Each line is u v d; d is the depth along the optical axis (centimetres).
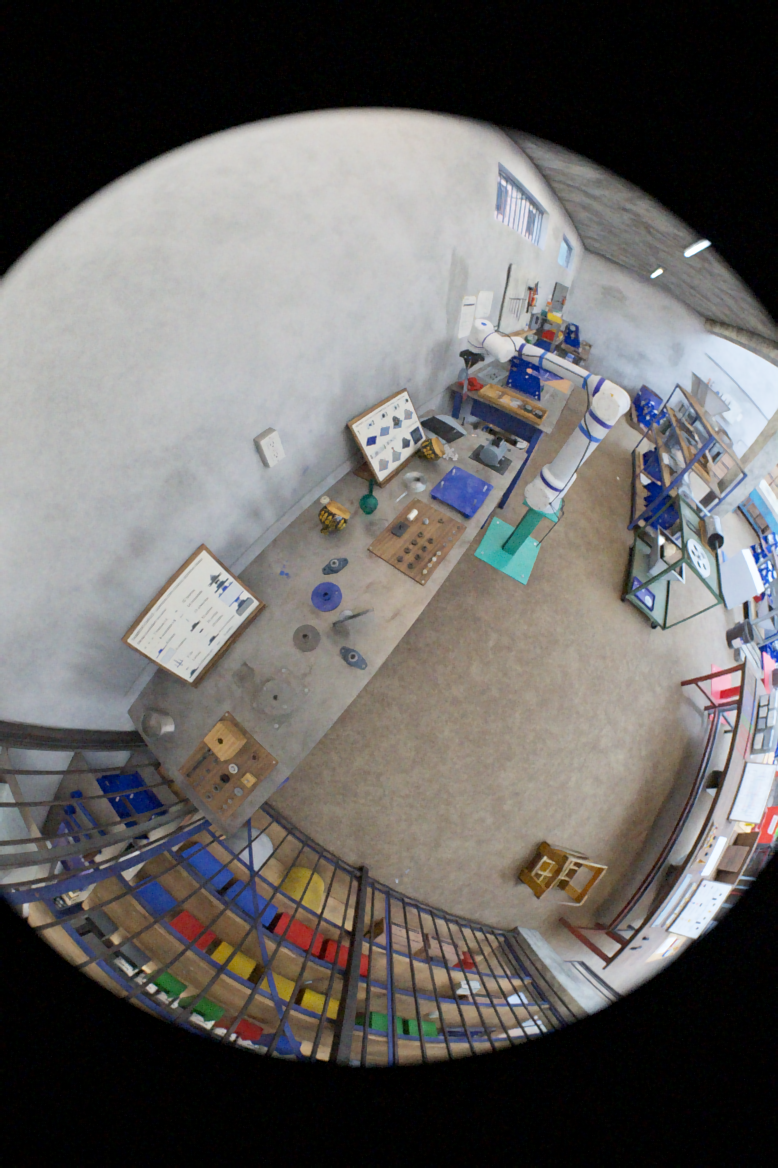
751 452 71.4
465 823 126.4
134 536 61.1
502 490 127.1
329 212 29.3
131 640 71.3
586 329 308.9
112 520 52.5
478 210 44.4
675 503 170.6
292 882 88.2
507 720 152.3
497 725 151.6
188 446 60.7
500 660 168.5
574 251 136.2
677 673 148.8
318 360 74.9
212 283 32.3
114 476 46.9
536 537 206.9
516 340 87.8
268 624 102.2
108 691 73.3
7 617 30.4
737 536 214.3
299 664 95.8
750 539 213.5
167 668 82.4
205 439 63.8
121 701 81.3
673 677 148.1
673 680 147.1
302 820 130.3
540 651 169.2
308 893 82.8
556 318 168.5
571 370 76.4
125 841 48.0
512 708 155.2
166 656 81.4
